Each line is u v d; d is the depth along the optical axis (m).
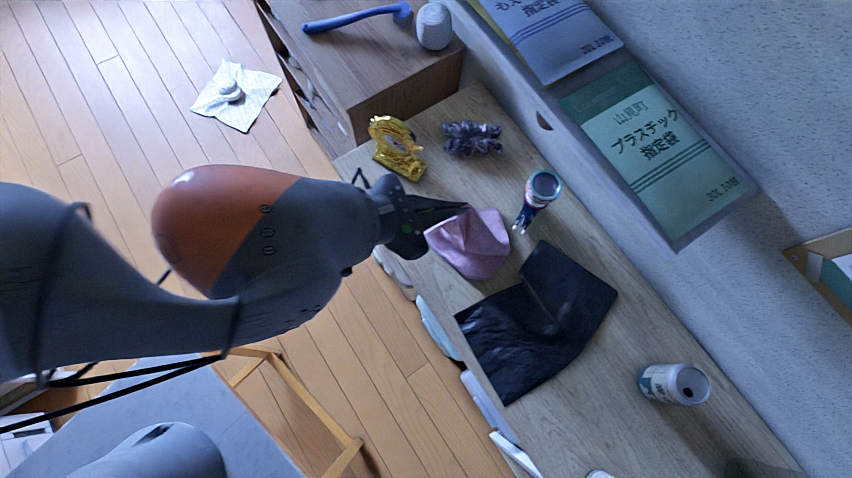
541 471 0.721
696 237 0.500
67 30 1.913
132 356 0.307
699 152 0.520
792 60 0.425
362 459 1.425
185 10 1.981
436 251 0.828
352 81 0.892
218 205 0.341
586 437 0.741
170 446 0.730
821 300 0.540
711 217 0.509
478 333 0.785
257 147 1.774
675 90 0.556
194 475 0.721
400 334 1.561
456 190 0.879
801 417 0.681
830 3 0.376
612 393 0.766
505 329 0.790
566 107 0.540
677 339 0.803
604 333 0.800
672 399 0.673
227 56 1.911
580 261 0.843
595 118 0.531
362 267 1.633
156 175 1.713
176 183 0.346
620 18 0.568
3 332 0.244
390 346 1.546
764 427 0.760
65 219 0.268
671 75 0.549
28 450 1.250
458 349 0.778
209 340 0.323
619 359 0.786
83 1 1.969
